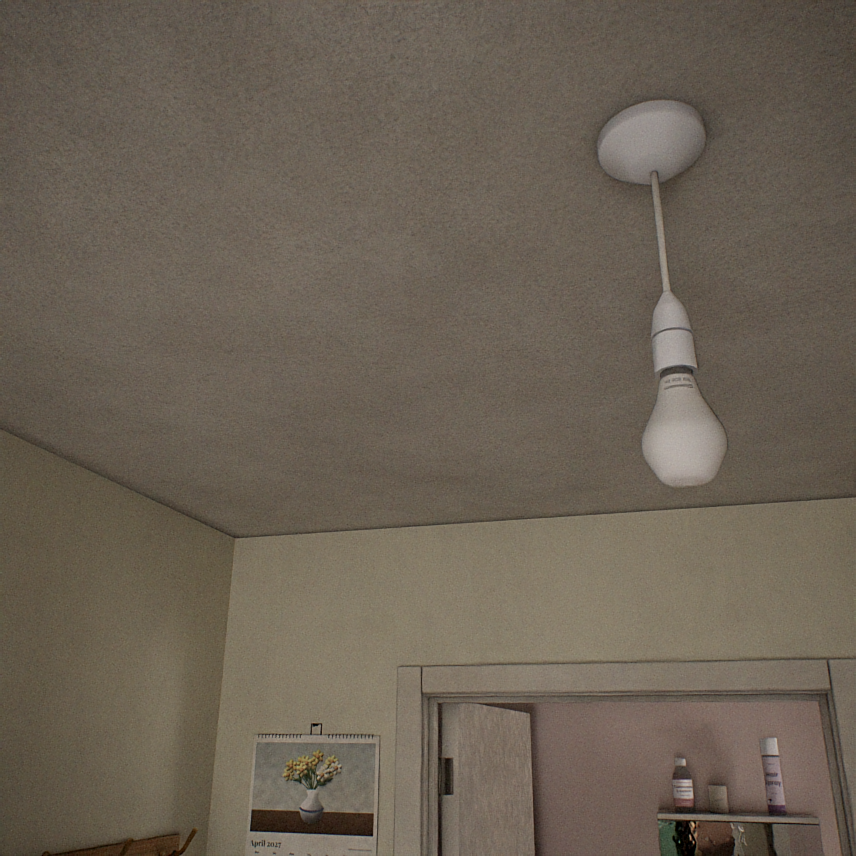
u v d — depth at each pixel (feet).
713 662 5.327
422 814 5.564
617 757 8.628
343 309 3.168
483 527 6.138
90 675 4.910
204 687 6.075
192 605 6.024
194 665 5.976
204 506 5.818
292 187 2.477
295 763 5.902
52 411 4.172
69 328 3.333
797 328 3.278
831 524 5.452
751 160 2.345
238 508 5.860
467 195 2.505
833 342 3.388
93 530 5.057
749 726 8.376
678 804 8.033
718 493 5.410
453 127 2.230
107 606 5.116
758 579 5.465
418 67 2.034
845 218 2.597
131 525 5.422
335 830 5.661
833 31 1.921
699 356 3.520
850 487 5.260
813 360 3.547
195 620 6.043
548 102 2.141
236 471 5.064
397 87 2.096
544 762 8.816
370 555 6.321
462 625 5.929
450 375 3.724
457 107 2.160
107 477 5.202
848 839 4.910
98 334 3.380
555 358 3.551
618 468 4.943
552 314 3.190
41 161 2.376
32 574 4.538
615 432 4.379
